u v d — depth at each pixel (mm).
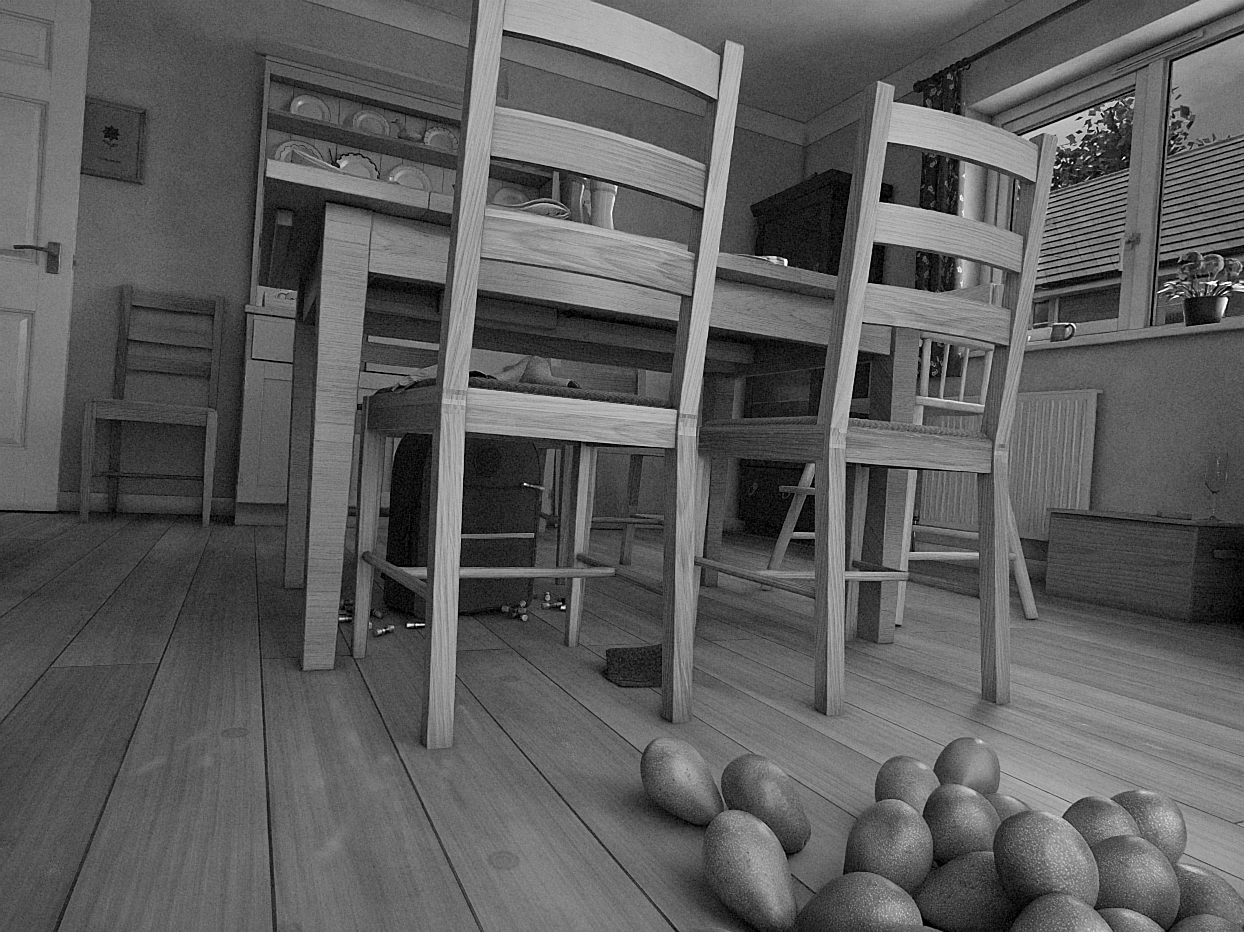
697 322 1114
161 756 861
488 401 999
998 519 1332
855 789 903
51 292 3034
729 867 610
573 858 703
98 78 3206
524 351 2128
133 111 3247
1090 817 662
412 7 3661
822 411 1228
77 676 1113
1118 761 1061
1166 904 575
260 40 3218
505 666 1321
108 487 3271
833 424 1208
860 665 1502
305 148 3504
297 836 708
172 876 631
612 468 4115
